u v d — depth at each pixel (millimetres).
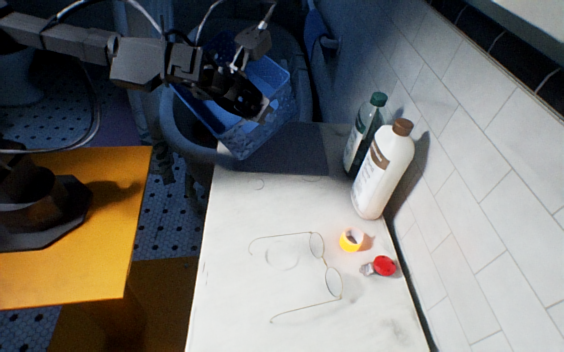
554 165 345
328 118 1355
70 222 643
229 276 567
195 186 1746
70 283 564
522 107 389
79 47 378
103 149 817
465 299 474
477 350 445
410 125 543
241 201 694
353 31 1065
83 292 555
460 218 493
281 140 856
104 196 709
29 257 591
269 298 545
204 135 1722
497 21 435
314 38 1268
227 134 589
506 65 400
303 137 875
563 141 336
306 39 1442
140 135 1386
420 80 627
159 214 1589
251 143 661
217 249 604
